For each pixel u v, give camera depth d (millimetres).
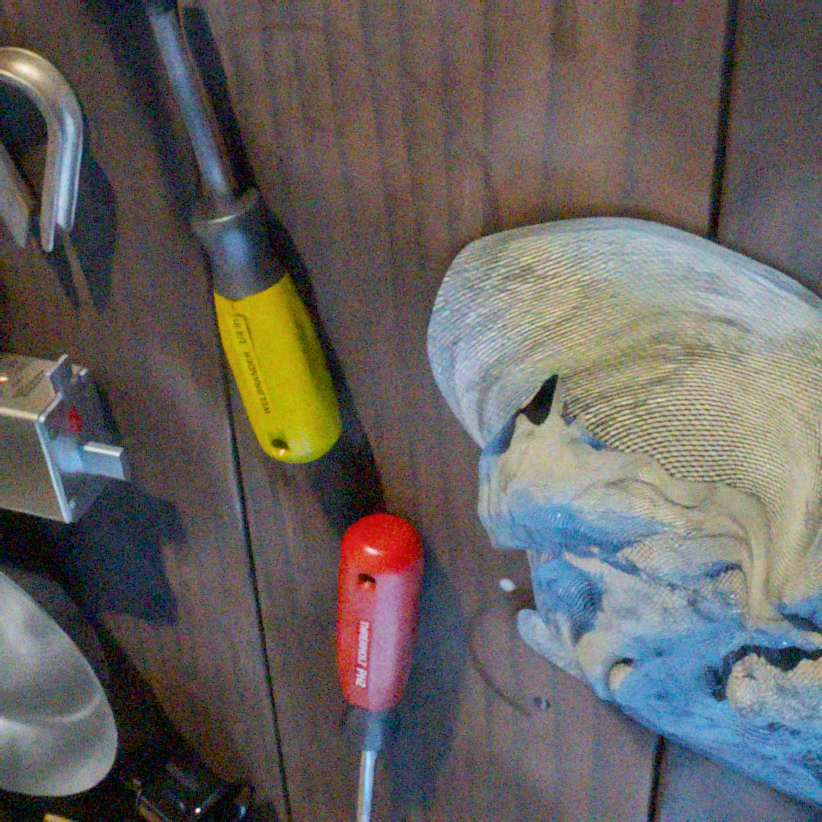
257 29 390
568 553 411
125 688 600
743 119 353
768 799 494
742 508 393
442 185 397
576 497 382
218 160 404
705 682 448
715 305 385
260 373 430
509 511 400
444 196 399
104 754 571
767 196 363
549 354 415
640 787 515
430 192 400
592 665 455
